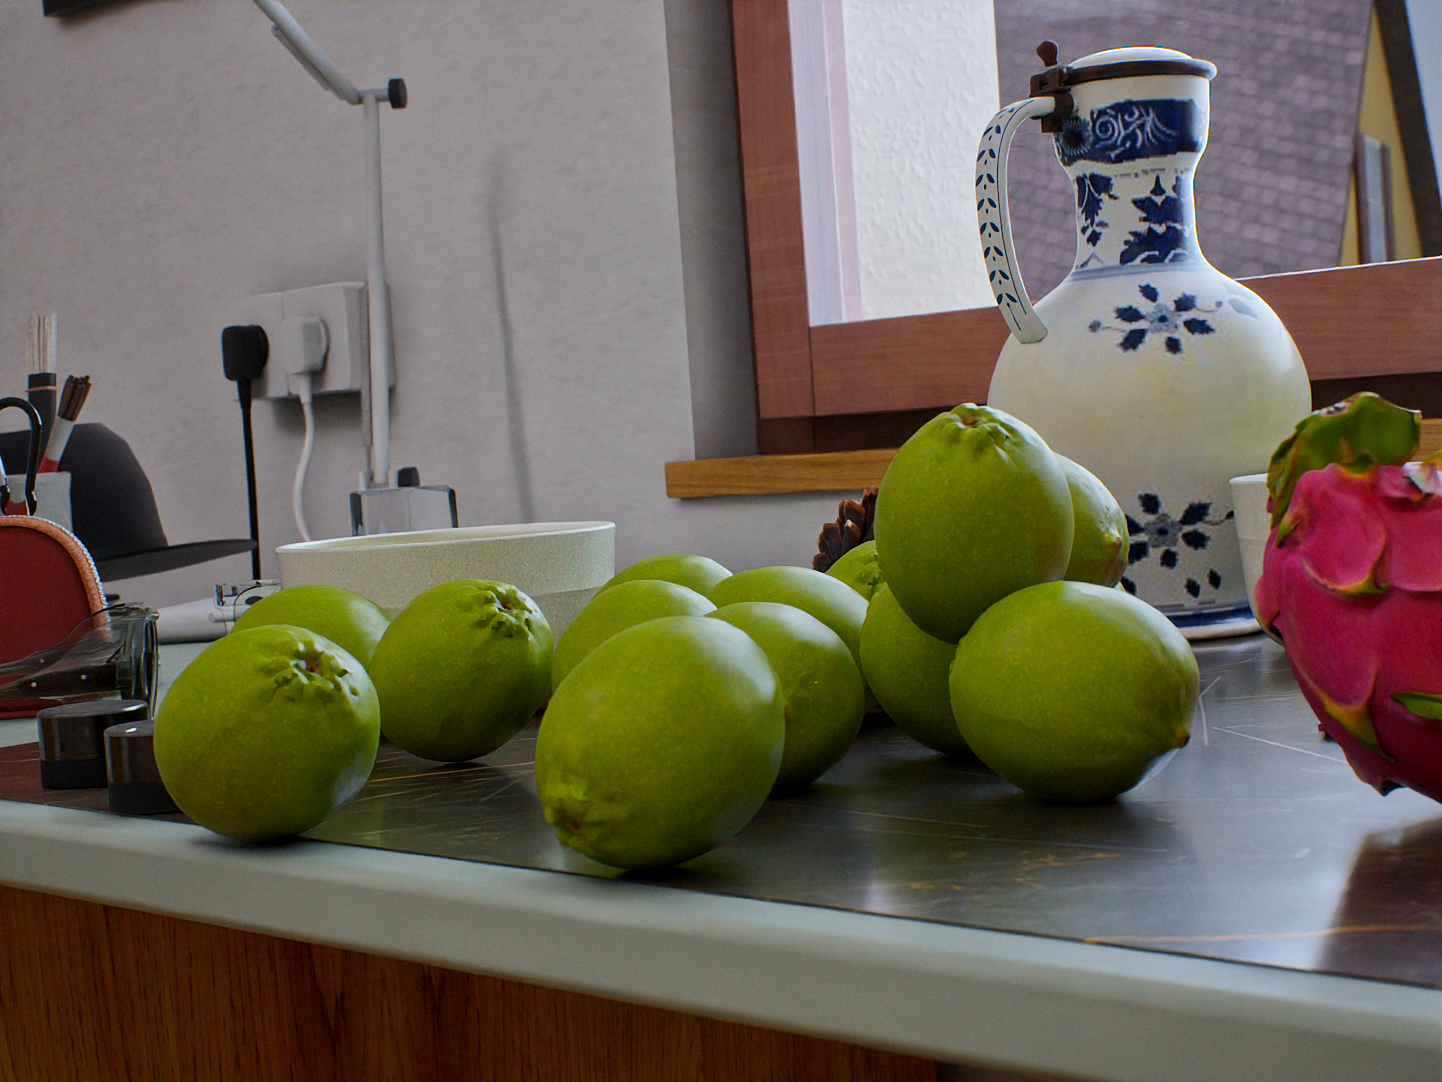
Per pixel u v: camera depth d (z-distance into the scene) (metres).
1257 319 1.018
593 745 0.548
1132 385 0.995
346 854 0.630
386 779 0.765
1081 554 0.732
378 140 1.610
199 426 1.977
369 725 0.644
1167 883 0.515
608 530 0.935
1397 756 0.550
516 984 1.177
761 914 0.516
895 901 0.516
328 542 0.988
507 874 0.585
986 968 0.460
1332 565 0.539
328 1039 1.094
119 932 1.015
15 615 1.037
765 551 1.515
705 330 1.563
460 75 1.693
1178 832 0.575
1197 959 0.447
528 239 1.655
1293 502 0.547
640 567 0.832
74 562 1.039
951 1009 0.466
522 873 0.585
